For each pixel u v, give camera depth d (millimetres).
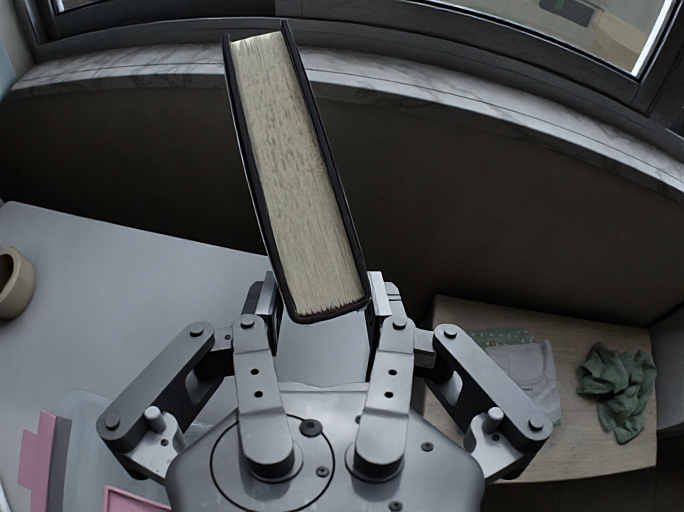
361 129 478
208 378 122
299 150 153
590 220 516
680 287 595
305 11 407
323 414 92
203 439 81
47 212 467
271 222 149
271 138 153
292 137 154
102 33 433
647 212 458
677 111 347
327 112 463
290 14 413
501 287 752
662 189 380
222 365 122
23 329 357
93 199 763
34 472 174
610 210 484
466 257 683
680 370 586
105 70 420
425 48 419
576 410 610
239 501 66
